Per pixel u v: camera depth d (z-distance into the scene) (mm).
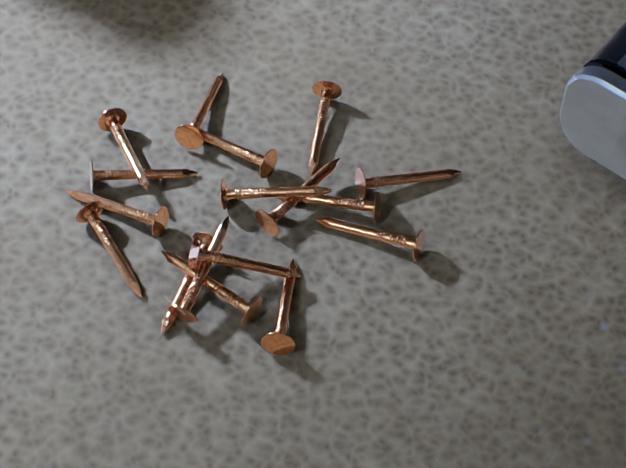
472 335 460
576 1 541
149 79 515
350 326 461
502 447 438
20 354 452
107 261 472
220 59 521
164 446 436
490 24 533
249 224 481
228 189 481
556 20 535
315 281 470
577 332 461
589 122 476
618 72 495
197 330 458
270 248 476
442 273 472
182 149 498
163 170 488
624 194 492
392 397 447
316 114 508
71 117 504
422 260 475
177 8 534
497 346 458
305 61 521
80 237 477
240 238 478
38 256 472
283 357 454
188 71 517
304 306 464
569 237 481
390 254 476
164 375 449
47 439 436
